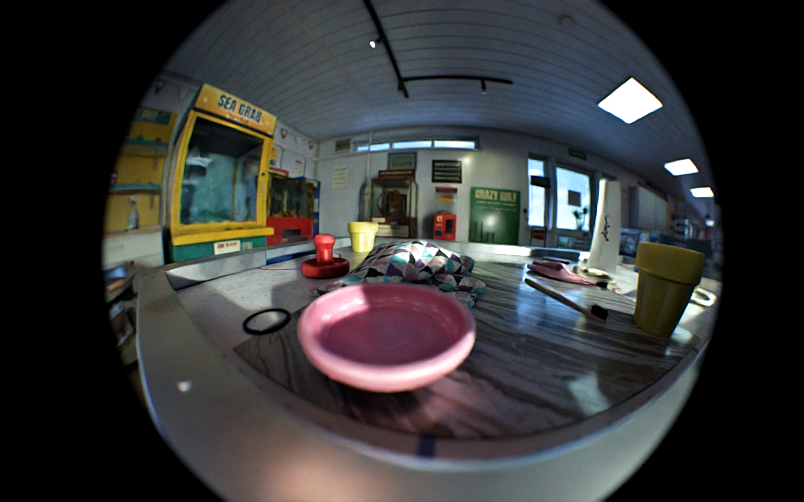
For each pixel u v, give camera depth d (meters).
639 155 1.023
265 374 0.071
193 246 0.558
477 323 0.157
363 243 0.558
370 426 0.058
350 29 0.593
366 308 0.162
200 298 0.123
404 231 2.004
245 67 0.561
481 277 0.315
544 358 0.096
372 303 0.168
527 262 0.474
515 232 2.184
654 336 0.058
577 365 0.078
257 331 0.105
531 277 0.313
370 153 2.405
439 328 0.135
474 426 0.056
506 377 0.086
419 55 0.926
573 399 0.054
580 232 2.094
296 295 0.197
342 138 2.429
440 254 0.260
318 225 2.488
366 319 0.144
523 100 1.275
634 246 1.342
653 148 0.679
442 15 0.500
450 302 0.144
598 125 1.081
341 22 0.509
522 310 0.177
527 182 2.062
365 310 0.159
